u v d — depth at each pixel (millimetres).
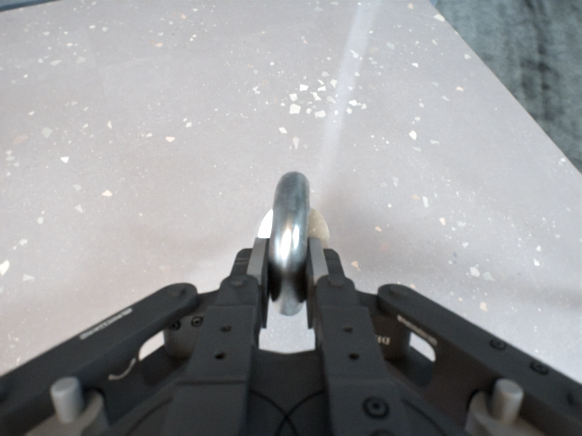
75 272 260
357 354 73
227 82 352
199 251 273
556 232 302
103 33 371
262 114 337
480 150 336
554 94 1628
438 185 315
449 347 84
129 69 351
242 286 108
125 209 285
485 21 1833
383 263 279
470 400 82
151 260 268
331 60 376
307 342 249
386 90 362
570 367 254
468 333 87
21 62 346
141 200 289
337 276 112
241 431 55
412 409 67
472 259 286
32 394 68
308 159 318
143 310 96
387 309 101
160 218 283
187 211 287
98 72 347
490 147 339
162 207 288
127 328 88
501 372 74
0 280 253
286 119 337
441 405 89
